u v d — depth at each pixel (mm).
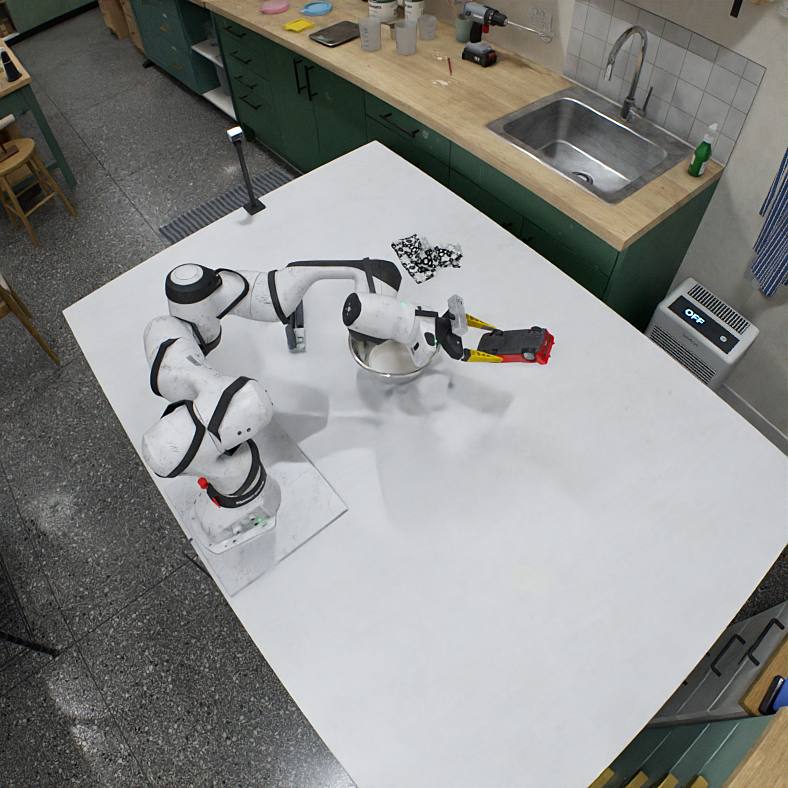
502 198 1816
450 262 1690
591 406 1418
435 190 1895
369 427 1410
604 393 1438
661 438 1361
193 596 1891
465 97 1868
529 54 2016
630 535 1234
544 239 1769
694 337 1784
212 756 1609
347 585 1204
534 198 1695
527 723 1037
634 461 1331
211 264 1744
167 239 2879
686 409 1402
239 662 1770
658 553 1207
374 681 1095
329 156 2603
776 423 2039
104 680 1733
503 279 1661
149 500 2090
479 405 1432
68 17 5004
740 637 1343
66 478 2148
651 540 1224
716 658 1323
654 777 1096
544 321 1571
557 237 1714
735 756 865
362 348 1492
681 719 1320
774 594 1791
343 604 1182
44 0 4665
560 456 1348
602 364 1486
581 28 1755
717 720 1132
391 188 1909
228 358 1542
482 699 1067
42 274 2802
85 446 2225
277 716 1677
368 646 1133
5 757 1576
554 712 1045
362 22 2265
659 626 1121
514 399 1438
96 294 1704
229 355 1547
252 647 1796
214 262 1749
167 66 3720
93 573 1937
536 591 1179
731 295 1917
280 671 1110
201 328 1188
